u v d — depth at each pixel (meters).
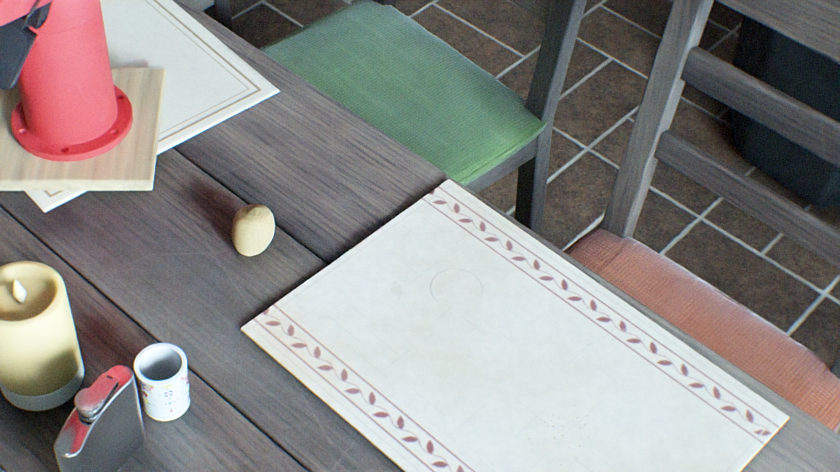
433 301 1.198
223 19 2.150
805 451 1.107
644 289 1.605
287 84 1.414
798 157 2.344
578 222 2.339
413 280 1.215
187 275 1.214
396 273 1.221
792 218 1.485
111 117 1.309
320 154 1.338
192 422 1.098
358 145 1.350
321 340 1.160
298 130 1.362
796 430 1.121
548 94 1.804
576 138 2.498
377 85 1.860
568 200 2.378
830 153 1.413
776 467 1.094
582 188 2.402
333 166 1.326
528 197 1.974
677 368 1.156
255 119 1.371
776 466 1.094
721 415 1.122
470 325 1.180
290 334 1.163
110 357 1.143
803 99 2.261
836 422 1.493
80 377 1.113
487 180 1.832
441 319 1.184
